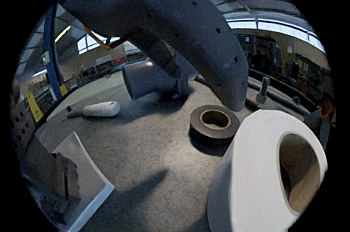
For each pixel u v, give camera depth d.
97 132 0.148
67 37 2.216
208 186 0.074
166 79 0.183
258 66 3.353
